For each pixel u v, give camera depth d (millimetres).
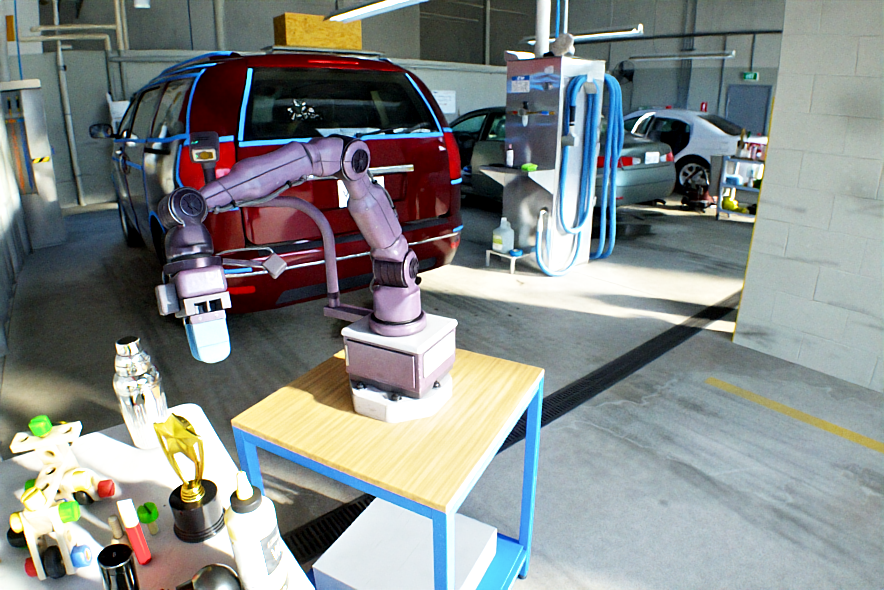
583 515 1778
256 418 1076
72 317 3429
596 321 3437
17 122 4934
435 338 1071
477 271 4487
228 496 854
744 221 6642
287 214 2657
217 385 2608
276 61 2655
